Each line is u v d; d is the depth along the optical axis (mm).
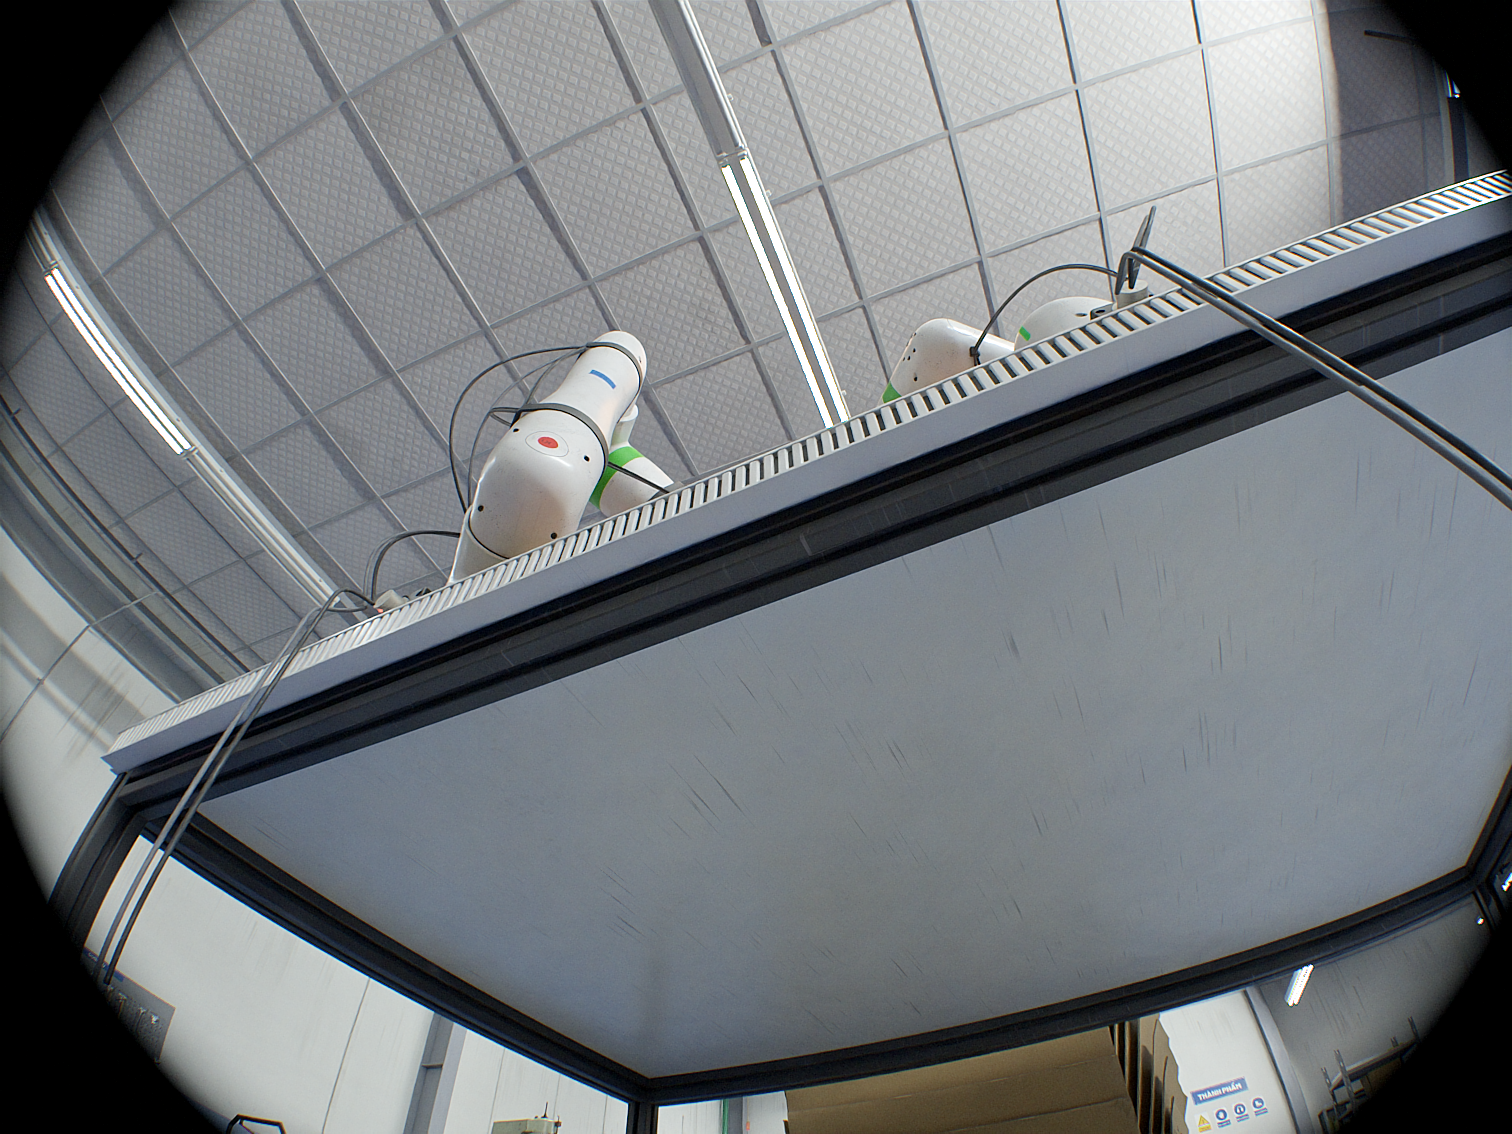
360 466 3910
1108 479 504
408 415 3738
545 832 836
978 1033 1259
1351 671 716
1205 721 752
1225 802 853
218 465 3737
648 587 567
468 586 623
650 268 3337
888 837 860
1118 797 831
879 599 631
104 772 4314
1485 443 548
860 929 1008
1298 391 465
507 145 2988
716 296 3427
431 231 3192
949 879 929
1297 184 3124
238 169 2942
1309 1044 8459
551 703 700
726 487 554
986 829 858
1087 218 3236
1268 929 1110
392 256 3242
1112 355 482
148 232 3070
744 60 2825
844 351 3608
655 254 3294
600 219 3195
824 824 839
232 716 680
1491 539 614
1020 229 3271
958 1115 1287
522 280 3348
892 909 974
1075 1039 1285
